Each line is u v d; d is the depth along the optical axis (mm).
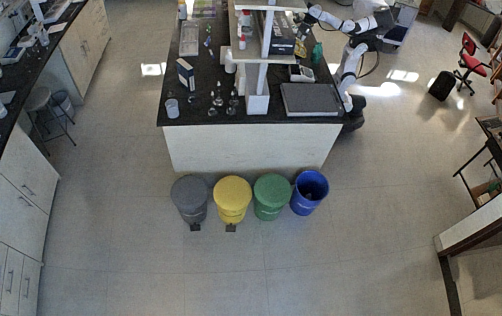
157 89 2977
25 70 1825
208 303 1879
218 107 1717
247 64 1715
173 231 2155
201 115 1675
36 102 2002
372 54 3665
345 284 1996
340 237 2206
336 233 2224
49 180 2071
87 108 2789
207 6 2429
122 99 2876
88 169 2392
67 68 2366
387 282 2003
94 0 2726
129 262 1988
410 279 2013
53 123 2658
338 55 3548
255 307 1883
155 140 2608
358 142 2751
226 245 2126
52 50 1987
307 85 1806
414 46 3999
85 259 1956
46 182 2020
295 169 2217
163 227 2166
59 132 2597
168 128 1685
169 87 1792
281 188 2005
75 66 2498
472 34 4934
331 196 2406
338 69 2354
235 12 1551
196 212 1997
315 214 2307
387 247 2168
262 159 2059
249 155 2002
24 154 1711
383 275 2035
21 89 1703
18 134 1630
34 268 1696
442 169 2650
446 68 3782
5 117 1550
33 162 1833
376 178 2533
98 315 1737
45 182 2004
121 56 3289
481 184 2407
